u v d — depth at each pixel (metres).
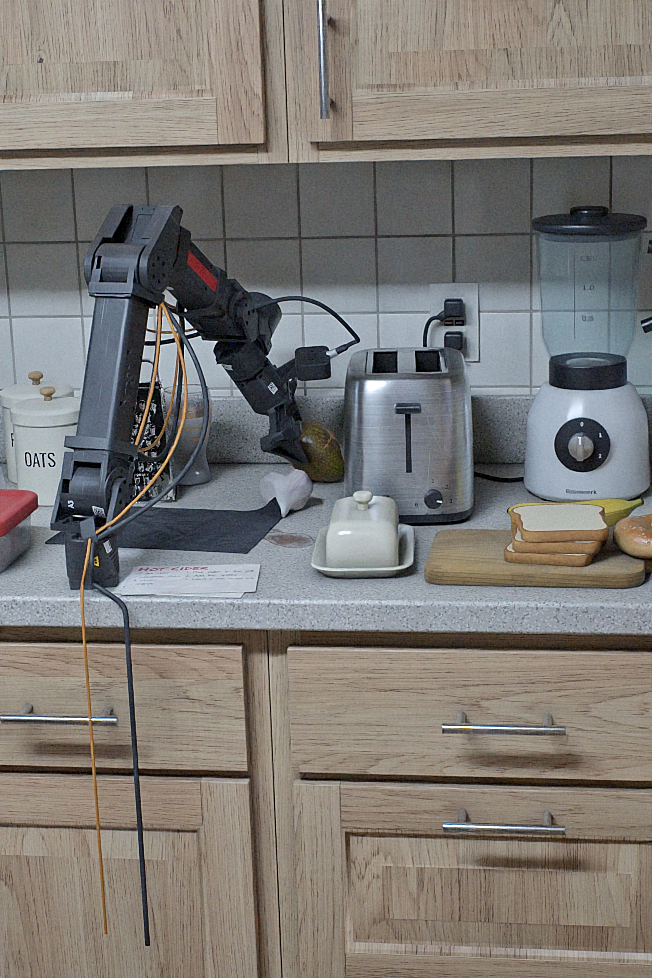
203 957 2.023
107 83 2.056
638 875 1.917
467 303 2.384
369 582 1.915
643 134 2.003
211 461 2.478
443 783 1.928
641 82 1.970
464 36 1.982
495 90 1.993
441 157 2.041
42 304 2.470
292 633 1.911
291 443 2.290
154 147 2.082
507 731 1.841
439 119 2.010
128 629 1.865
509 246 2.361
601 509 1.970
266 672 1.928
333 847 1.953
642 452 2.200
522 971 1.964
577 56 1.974
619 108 1.980
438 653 1.874
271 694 1.935
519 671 1.867
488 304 2.386
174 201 2.405
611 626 1.824
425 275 2.387
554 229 2.121
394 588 1.891
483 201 2.349
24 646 1.937
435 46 1.989
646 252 2.339
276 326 2.281
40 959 2.045
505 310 2.386
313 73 2.014
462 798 1.916
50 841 2.005
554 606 1.827
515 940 1.962
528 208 2.344
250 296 2.201
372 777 1.946
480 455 2.423
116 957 2.031
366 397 2.093
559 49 1.973
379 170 2.356
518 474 2.364
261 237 2.404
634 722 1.866
